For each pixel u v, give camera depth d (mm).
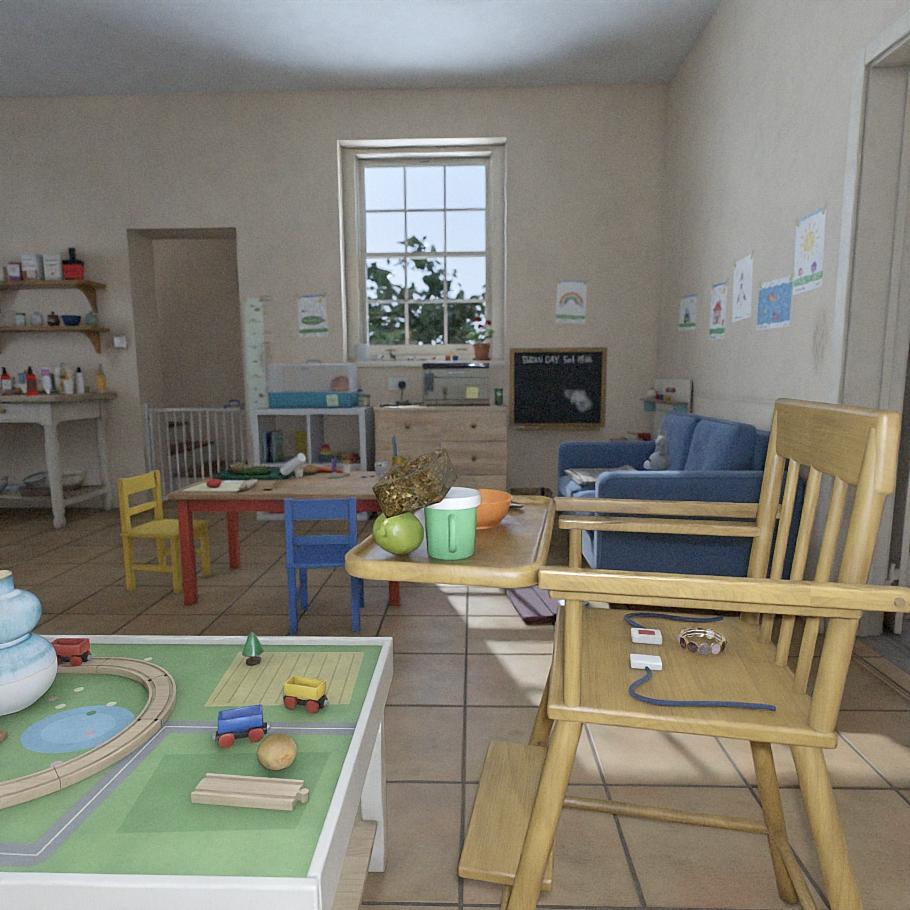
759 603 669
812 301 2382
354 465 4127
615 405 4422
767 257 2744
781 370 2622
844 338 2159
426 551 806
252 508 2590
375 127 4214
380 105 4193
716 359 3320
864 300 2128
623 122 4159
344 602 2666
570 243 4278
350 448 4526
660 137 4165
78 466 4610
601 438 4458
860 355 2154
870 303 2129
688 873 1209
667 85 4119
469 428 4017
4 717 953
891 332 2130
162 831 712
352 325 4551
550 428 4364
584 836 1307
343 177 4409
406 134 4214
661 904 1139
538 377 4399
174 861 668
